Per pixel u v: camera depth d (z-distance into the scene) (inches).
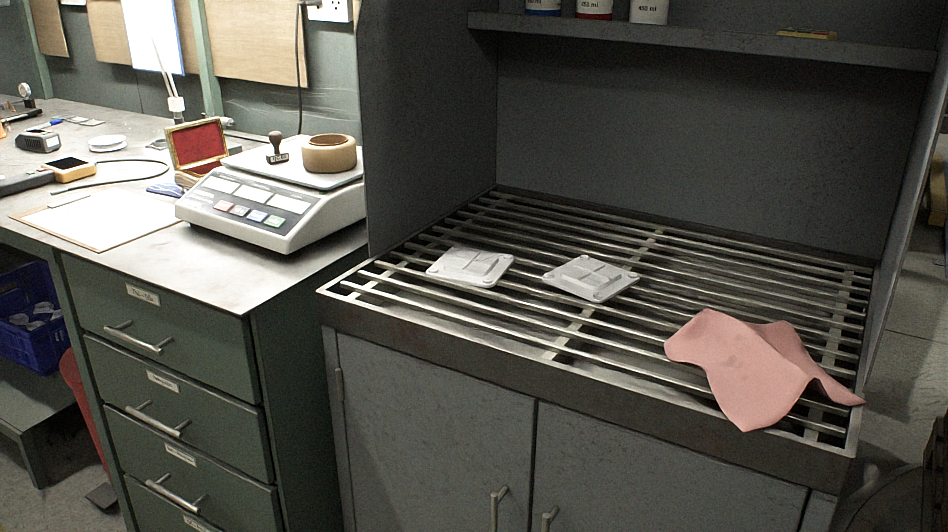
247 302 42.52
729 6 47.13
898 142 44.97
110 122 81.07
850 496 73.46
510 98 58.19
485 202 59.00
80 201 57.49
